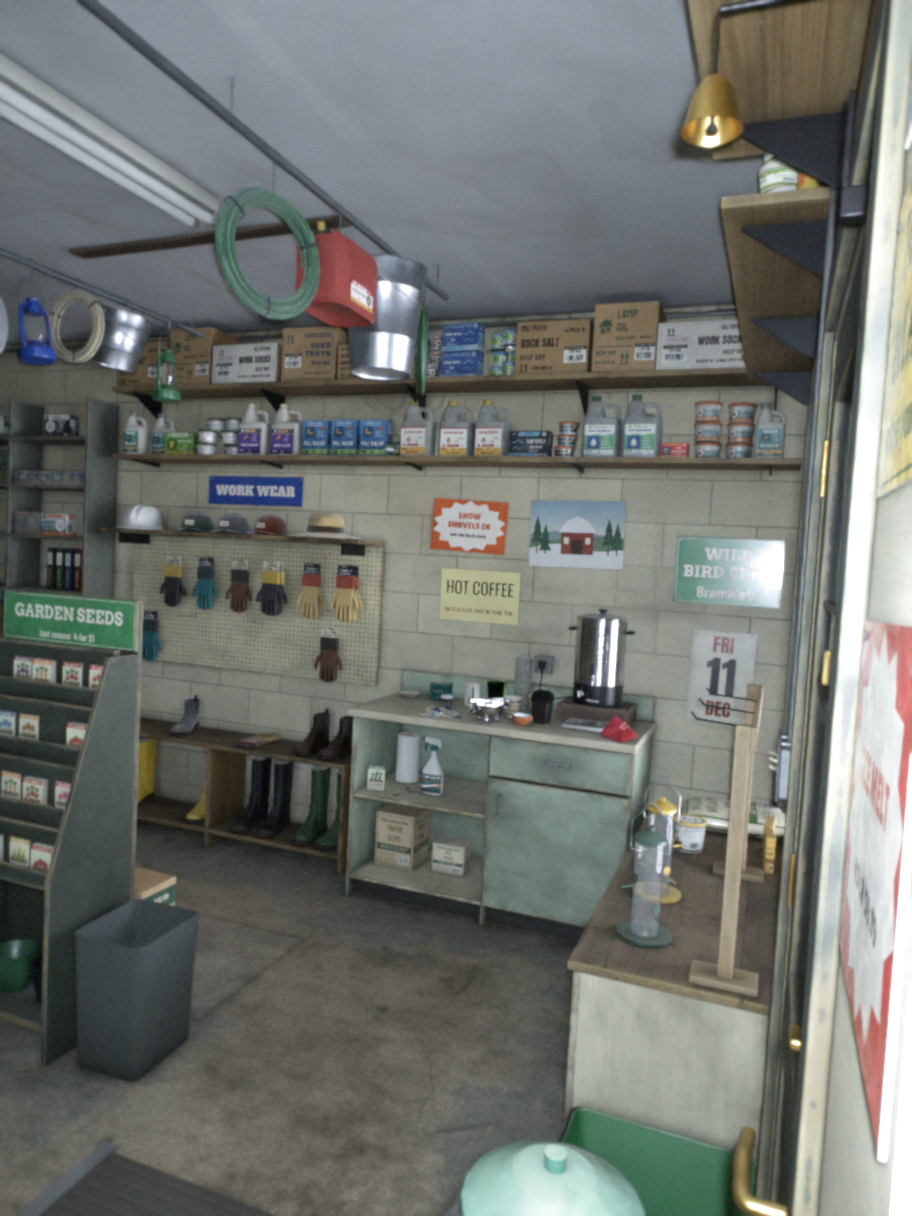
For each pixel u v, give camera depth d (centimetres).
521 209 285.4
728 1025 202.8
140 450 475.7
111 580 507.2
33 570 526.5
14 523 511.0
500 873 366.0
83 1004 255.9
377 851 410.2
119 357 369.7
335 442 438.6
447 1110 247.2
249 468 471.4
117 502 506.7
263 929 357.6
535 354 383.5
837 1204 54.2
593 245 314.3
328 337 422.2
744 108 144.1
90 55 207.6
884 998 39.7
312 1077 259.3
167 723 492.2
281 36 195.8
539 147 241.9
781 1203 144.4
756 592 375.6
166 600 485.3
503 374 392.5
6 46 205.7
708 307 377.4
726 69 133.1
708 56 130.0
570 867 354.4
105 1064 254.6
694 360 356.6
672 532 388.4
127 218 312.0
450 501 427.6
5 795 275.6
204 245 336.1
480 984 321.1
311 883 409.4
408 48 197.8
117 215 309.6
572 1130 209.9
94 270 374.9
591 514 401.5
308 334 425.5
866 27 121.2
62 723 274.7
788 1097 122.2
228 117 212.9
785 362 315.9
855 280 112.2
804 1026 69.2
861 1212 44.1
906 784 38.1
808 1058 65.1
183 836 465.2
